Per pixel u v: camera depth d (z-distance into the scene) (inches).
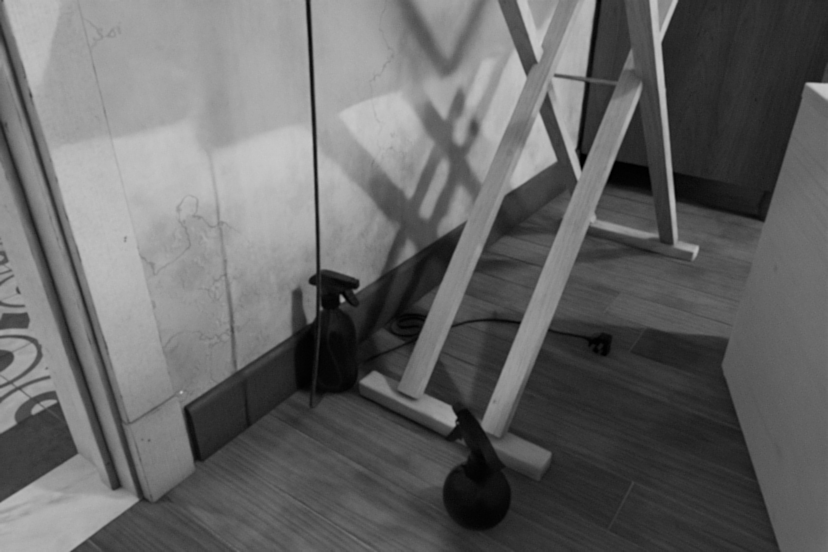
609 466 36.73
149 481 33.63
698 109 64.04
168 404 33.16
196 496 34.79
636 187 73.64
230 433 38.17
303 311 41.41
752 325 39.09
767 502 33.81
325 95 37.26
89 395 32.05
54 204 26.14
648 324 49.31
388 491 35.12
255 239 36.02
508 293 53.25
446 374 43.96
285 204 37.17
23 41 22.82
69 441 38.37
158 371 32.18
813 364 30.18
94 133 25.92
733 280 55.20
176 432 34.19
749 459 37.22
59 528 32.98
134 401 31.50
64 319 29.76
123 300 29.31
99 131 26.07
